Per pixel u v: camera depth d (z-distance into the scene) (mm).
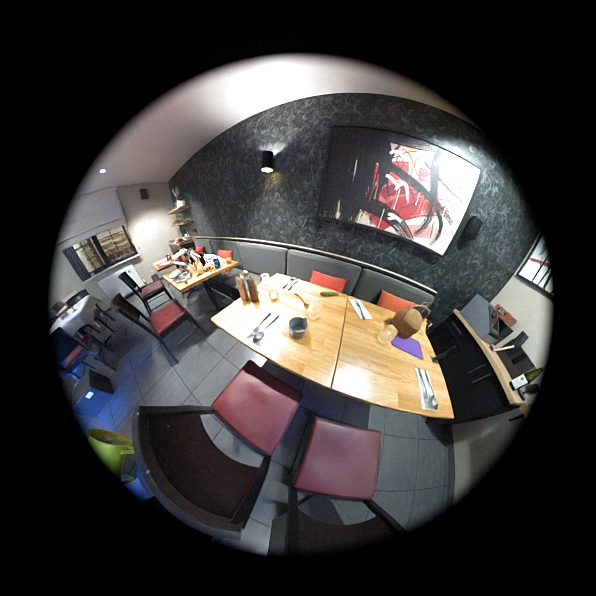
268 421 403
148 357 722
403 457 381
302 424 665
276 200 948
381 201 619
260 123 421
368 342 509
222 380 826
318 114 311
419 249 700
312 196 820
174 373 728
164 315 748
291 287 810
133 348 700
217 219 1367
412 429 546
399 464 346
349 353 456
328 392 878
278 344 458
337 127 354
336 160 542
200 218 1479
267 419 409
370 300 1052
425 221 541
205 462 143
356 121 287
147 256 1474
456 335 656
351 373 387
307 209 913
